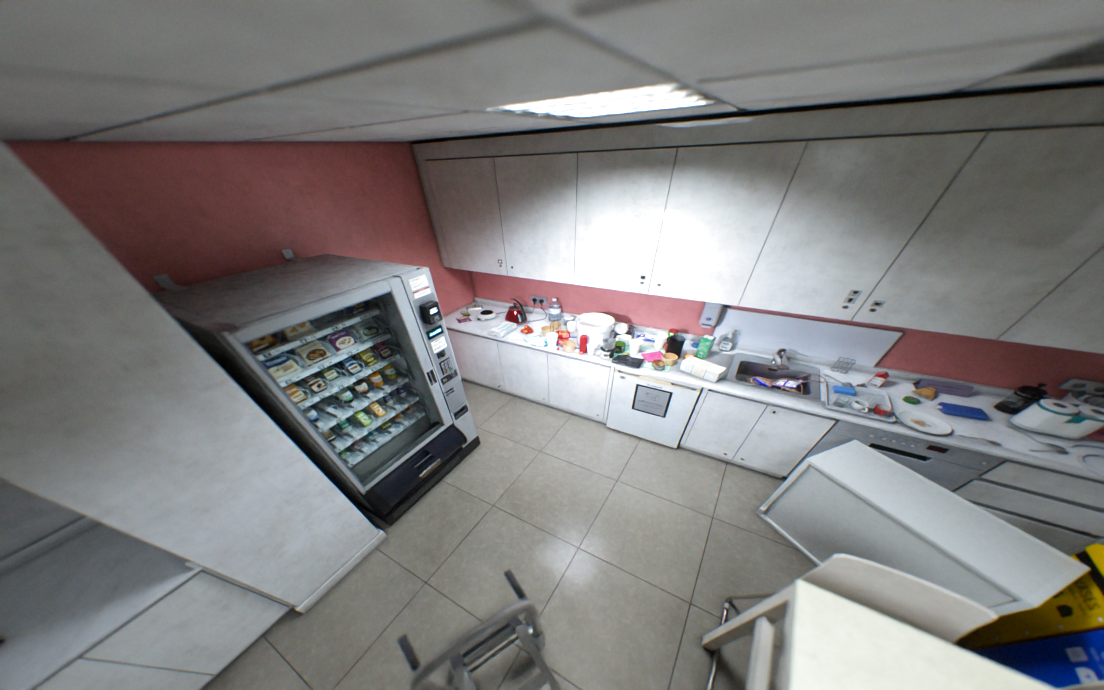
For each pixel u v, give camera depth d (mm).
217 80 536
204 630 1407
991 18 431
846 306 1725
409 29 370
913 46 546
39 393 823
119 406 945
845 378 2116
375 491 1943
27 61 408
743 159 1555
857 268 1609
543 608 1759
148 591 1212
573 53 488
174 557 1315
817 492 1747
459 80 618
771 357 2361
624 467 2523
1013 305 1437
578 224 2134
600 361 2414
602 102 1081
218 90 607
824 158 1428
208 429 1141
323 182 1997
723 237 1795
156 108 737
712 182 1666
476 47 440
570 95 836
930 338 1899
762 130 1470
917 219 1411
